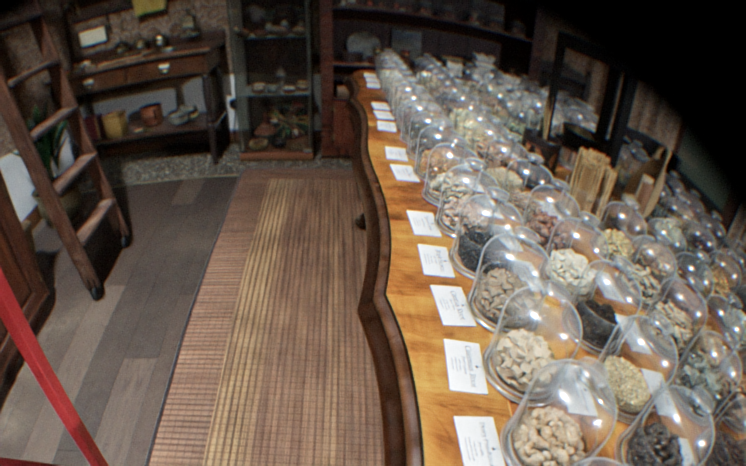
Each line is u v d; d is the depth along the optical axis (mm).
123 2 1629
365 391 1449
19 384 1555
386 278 570
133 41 1921
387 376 506
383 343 529
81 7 1605
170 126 2267
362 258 1817
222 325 1628
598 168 559
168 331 1636
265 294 1708
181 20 1708
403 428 462
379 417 1397
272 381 1483
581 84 1692
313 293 1701
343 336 1576
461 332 513
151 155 2630
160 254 1909
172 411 1440
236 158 2475
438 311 532
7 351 1473
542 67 1695
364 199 725
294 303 1674
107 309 1731
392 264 582
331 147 2351
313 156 2453
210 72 2171
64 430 1432
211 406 1442
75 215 2142
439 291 550
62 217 1414
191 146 2668
